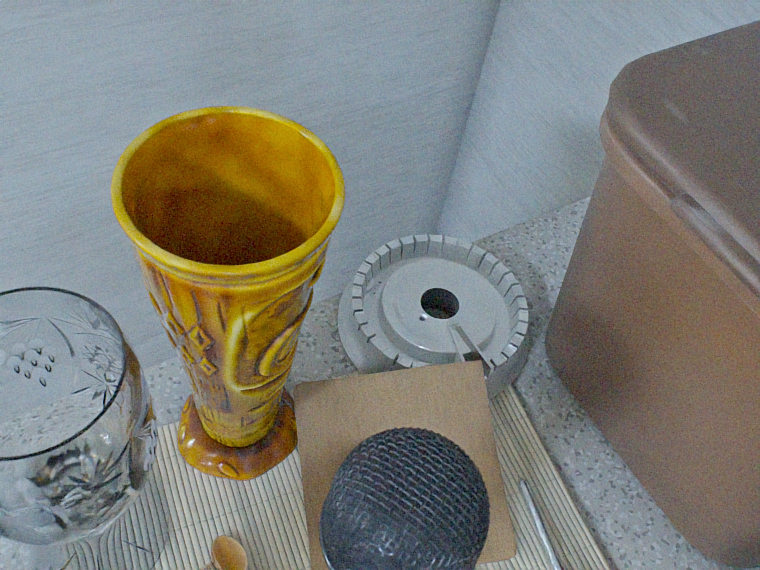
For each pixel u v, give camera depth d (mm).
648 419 383
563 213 530
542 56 769
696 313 324
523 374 447
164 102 672
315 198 287
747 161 303
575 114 755
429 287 449
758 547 361
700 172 295
